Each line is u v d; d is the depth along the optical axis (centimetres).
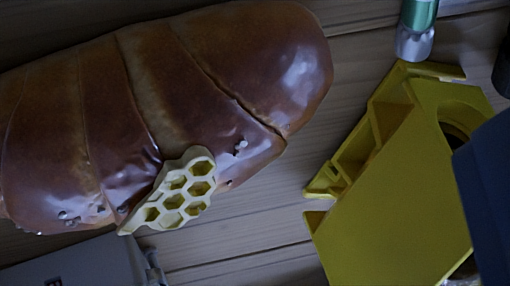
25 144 28.2
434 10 32.8
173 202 29.6
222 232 42.2
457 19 35.6
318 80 30.4
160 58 28.4
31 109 28.2
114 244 39.0
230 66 28.6
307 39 30.0
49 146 28.1
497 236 9.3
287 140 38.3
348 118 38.4
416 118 34.7
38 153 28.2
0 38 29.7
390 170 35.8
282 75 29.2
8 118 28.5
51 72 28.6
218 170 29.5
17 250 38.7
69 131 28.1
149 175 28.7
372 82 37.1
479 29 36.5
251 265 45.2
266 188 40.5
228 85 28.6
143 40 28.8
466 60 37.8
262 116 29.3
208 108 28.3
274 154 30.6
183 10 31.1
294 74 29.5
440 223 33.3
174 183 29.0
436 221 33.4
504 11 36.1
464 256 32.2
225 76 28.5
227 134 28.8
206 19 29.3
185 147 28.6
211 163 28.7
